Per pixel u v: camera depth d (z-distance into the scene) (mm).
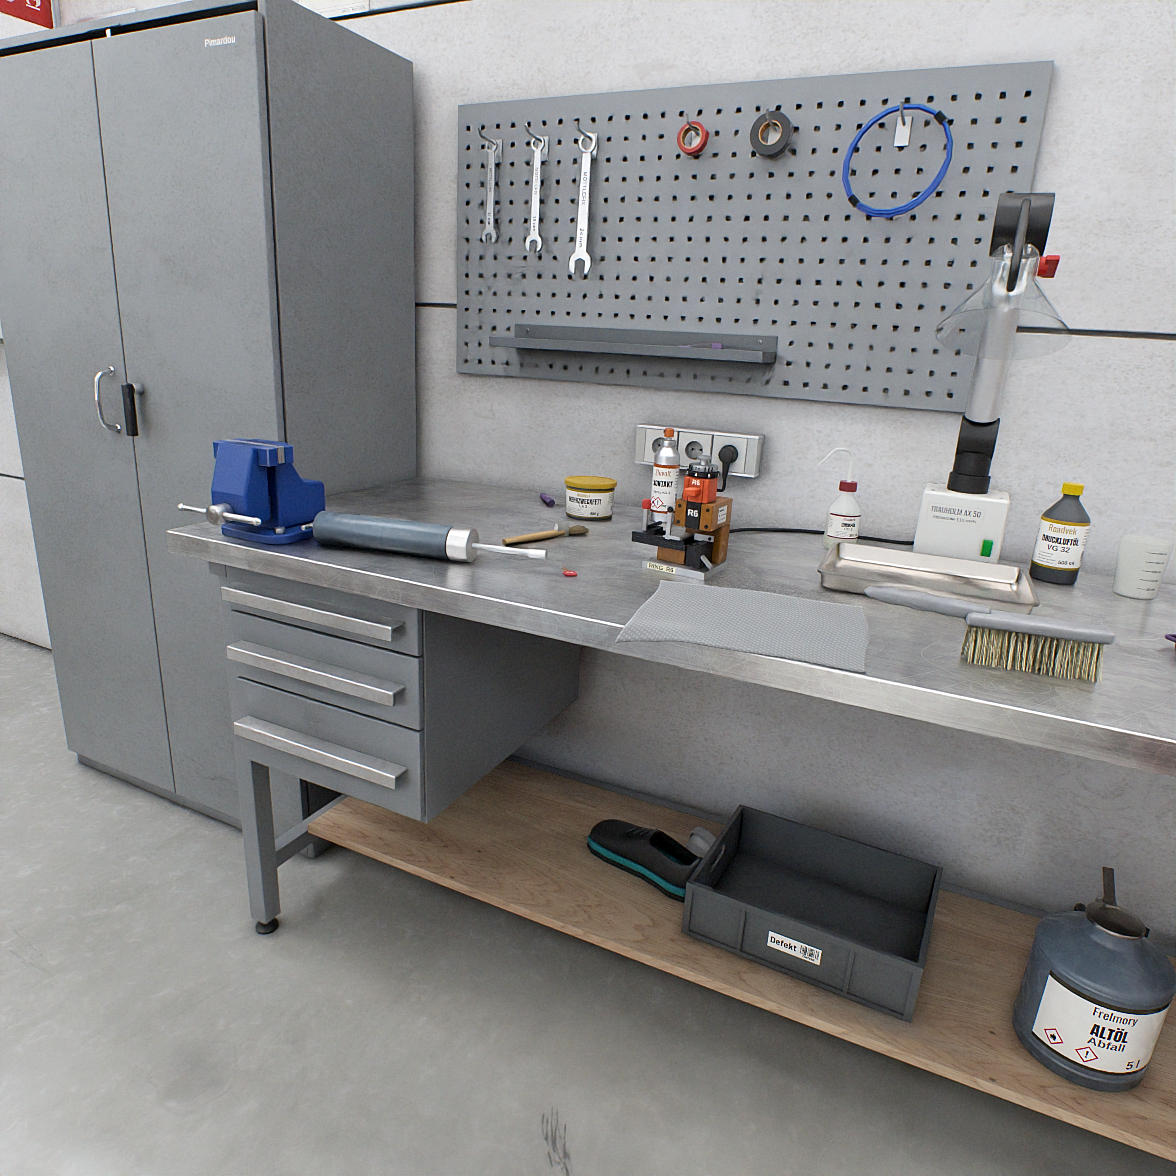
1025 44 1301
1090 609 1211
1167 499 1377
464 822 1765
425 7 1736
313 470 1700
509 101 1689
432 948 1669
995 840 1656
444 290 1892
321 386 1677
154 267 1629
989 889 1688
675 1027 1506
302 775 1454
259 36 1392
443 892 1839
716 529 1288
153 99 1519
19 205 1763
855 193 1452
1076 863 1597
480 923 1748
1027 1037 1243
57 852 1894
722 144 1529
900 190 1420
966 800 1662
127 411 1716
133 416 1724
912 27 1363
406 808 1358
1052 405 1417
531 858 1656
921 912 1528
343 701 1358
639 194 1621
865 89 1403
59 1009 1462
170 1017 1462
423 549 1269
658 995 1579
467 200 1789
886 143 1410
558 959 1658
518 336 1818
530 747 2128
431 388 1977
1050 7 1274
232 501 1289
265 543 1323
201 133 1490
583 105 1624
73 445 1891
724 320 1612
